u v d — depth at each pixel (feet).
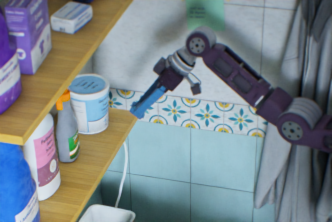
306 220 8.714
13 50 6.111
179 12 8.424
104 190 9.927
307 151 8.325
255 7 8.168
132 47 8.789
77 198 7.278
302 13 7.651
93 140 7.947
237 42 8.417
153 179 9.632
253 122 8.847
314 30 7.590
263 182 8.727
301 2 7.540
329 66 7.961
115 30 8.740
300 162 8.339
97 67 9.043
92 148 7.847
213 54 7.458
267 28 8.247
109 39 8.817
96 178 7.489
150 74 8.900
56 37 7.023
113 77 9.052
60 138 7.540
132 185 9.766
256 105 7.526
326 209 8.637
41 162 7.080
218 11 8.292
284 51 8.325
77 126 7.645
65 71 6.591
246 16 8.243
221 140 9.086
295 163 8.310
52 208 7.185
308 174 8.464
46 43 6.750
